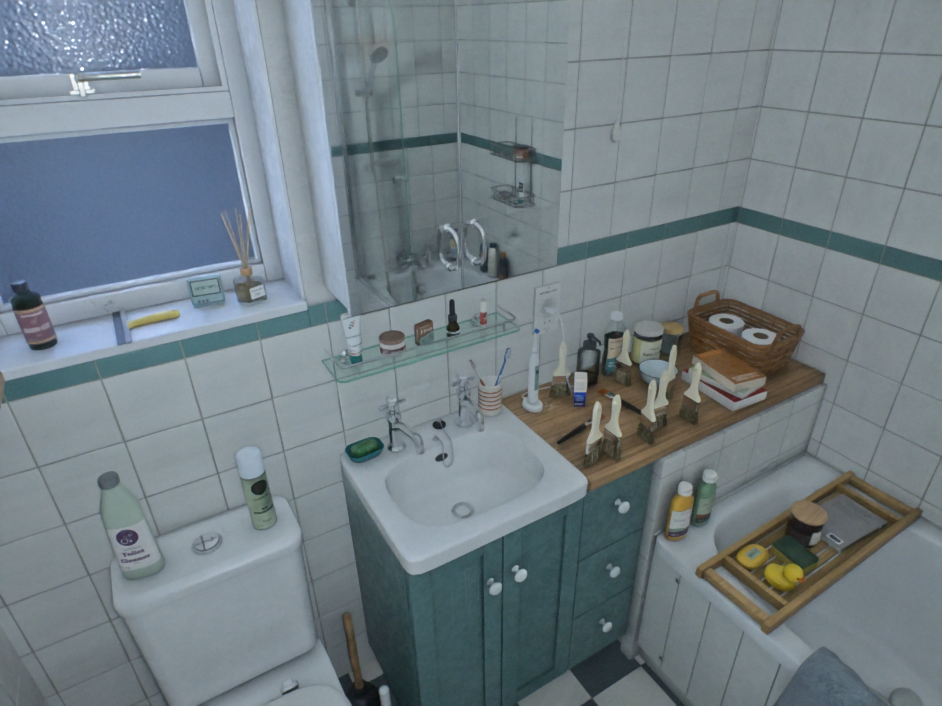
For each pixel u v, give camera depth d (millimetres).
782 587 1457
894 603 1748
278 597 1375
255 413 1359
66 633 1343
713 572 1513
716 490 1746
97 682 1437
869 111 1544
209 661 1351
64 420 1156
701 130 1716
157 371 1208
